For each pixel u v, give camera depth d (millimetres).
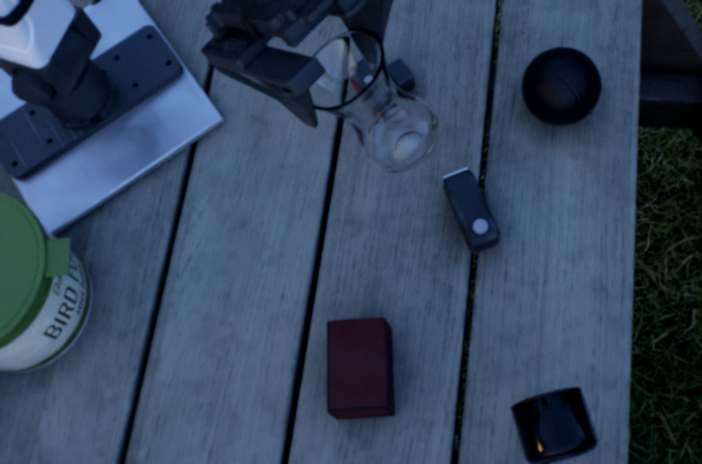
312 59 445
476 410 759
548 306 785
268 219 847
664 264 1536
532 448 621
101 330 824
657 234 1555
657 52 1190
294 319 807
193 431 780
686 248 1542
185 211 860
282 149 873
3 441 796
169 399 793
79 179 874
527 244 809
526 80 811
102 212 870
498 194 830
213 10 497
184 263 840
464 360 1507
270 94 544
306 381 785
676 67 1220
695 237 1534
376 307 803
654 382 1465
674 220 1563
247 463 764
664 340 1488
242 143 880
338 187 851
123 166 874
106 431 789
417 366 779
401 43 903
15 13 694
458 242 817
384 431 761
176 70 897
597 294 784
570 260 799
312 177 858
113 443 784
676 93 1219
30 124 892
